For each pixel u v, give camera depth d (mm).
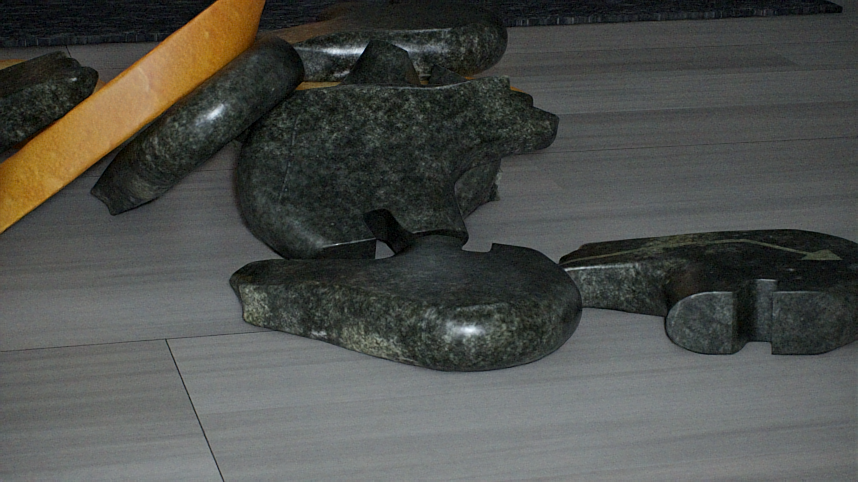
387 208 701
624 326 669
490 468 557
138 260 719
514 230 767
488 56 818
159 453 560
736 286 642
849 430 590
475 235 759
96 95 687
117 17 1101
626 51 1077
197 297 684
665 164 863
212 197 796
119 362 625
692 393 614
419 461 560
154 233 750
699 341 643
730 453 571
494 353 612
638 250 684
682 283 654
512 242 752
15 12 1106
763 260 666
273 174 705
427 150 714
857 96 993
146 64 688
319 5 1150
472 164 731
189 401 596
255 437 572
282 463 556
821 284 641
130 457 557
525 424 587
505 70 1025
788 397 613
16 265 710
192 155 691
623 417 594
